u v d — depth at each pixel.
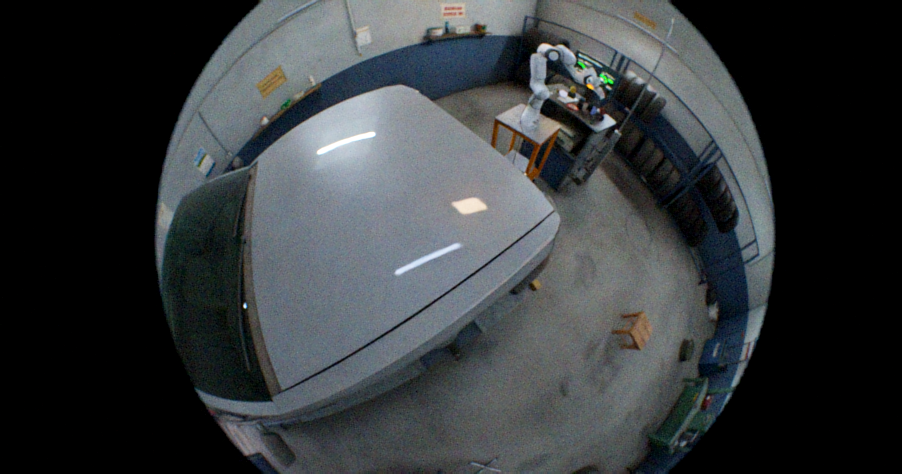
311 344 0.368
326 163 0.629
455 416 1.255
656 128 1.766
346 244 0.501
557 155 1.810
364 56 1.581
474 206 0.623
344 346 0.389
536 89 1.065
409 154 0.698
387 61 1.858
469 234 0.572
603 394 1.234
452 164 0.706
